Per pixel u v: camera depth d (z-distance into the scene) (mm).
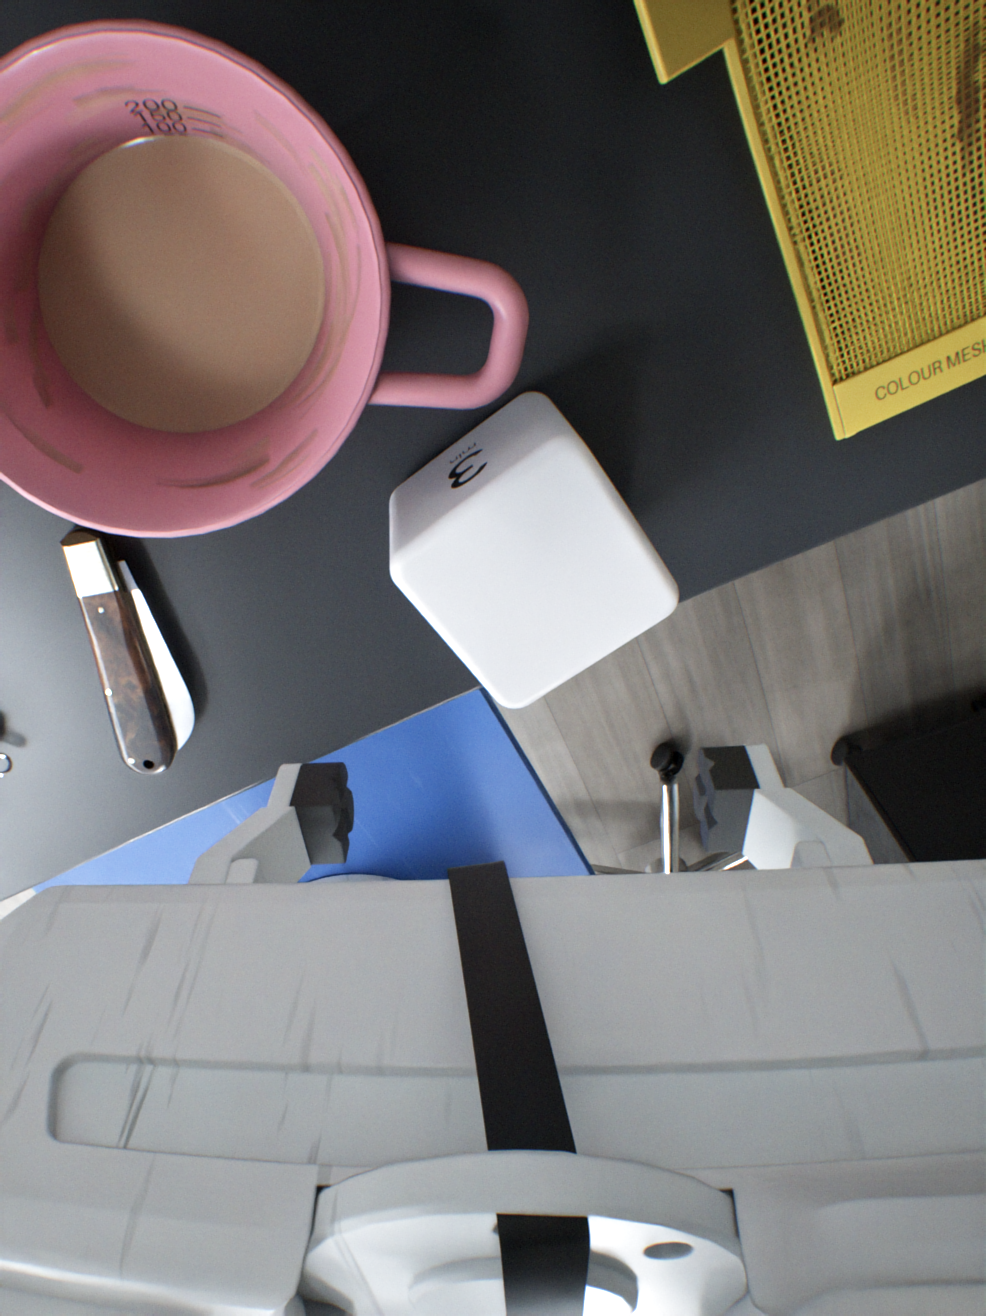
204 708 345
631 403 263
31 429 229
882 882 125
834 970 115
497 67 200
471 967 120
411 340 252
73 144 192
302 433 229
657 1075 111
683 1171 97
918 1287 75
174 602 314
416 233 231
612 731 1446
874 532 1188
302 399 238
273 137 184
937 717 1405
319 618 318
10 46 196
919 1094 100
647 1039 113
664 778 1425
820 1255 79
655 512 288
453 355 255
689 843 1611
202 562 303
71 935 145
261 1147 112
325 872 543
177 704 335
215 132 196
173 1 190
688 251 230
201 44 155
